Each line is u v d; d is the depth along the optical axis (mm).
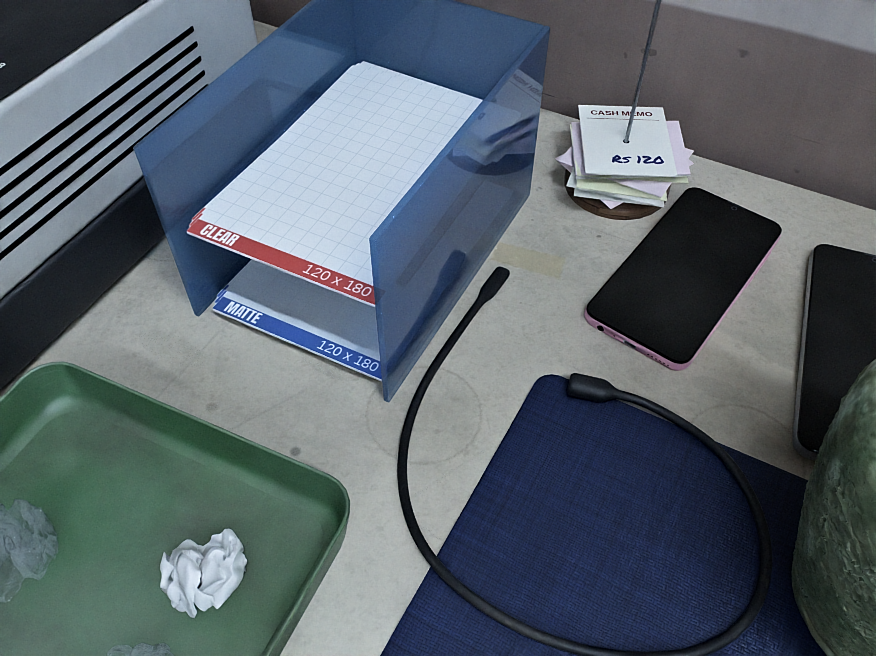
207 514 405
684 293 491
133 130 464
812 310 482
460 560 391
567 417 443
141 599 377
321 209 443
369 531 402
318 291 492
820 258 509
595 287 507
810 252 527
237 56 524
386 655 362
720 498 412
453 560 391
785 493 414
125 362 469
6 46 411
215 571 372
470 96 515
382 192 452
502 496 413
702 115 580
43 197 423
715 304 486
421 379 462
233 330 484
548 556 392
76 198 444
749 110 560
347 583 385
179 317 491
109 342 479
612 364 468
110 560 389
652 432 437
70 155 429
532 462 425
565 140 601
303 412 447
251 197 450
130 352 474
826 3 487
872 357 460
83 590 380
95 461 424
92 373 427
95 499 410
